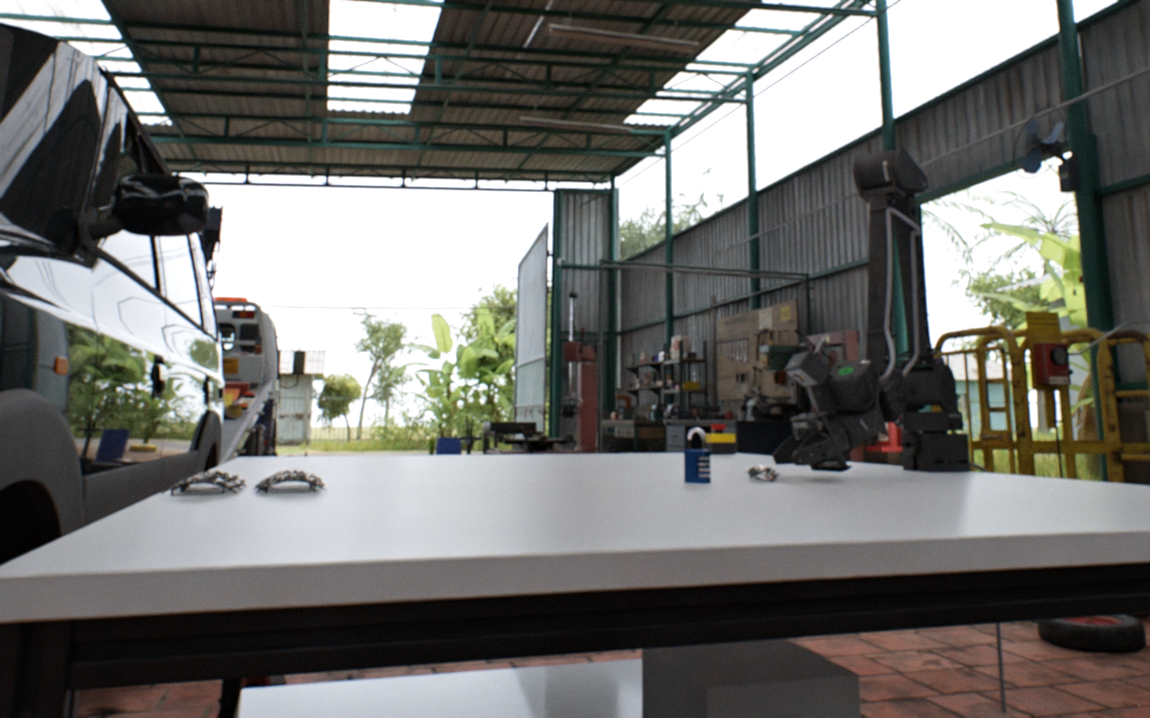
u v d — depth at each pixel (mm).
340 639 615
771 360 8672
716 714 1400
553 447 7691
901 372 1569
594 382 8027
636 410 13905
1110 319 5859
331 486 1296
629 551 663
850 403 1462
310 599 597
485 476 1531
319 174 16036
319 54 9770
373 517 881
